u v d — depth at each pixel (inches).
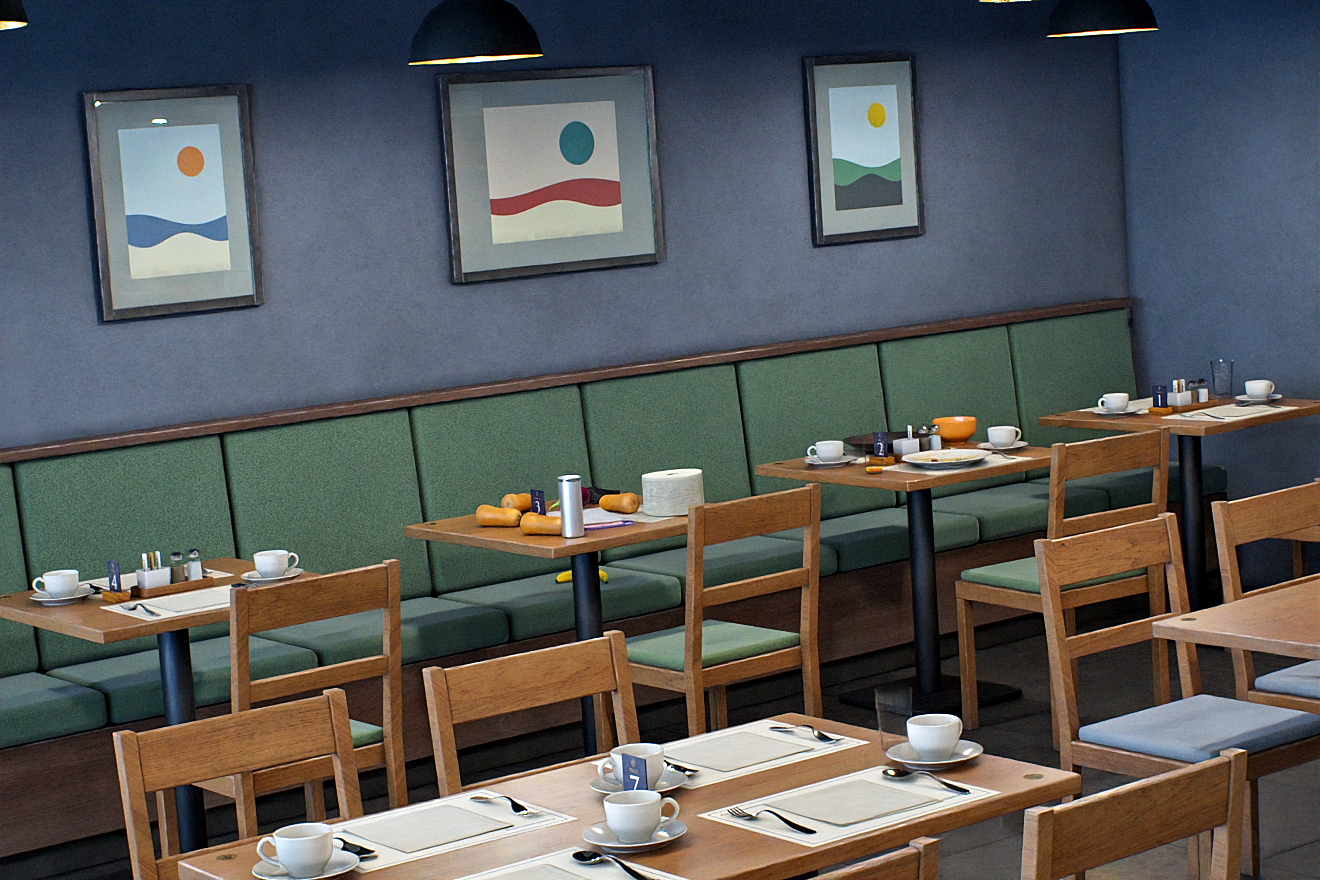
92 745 259.34
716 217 331.03
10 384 273.16
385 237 300.74
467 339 308.57
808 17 338.72
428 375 305.45
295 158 292.82
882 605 325.14
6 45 270.76
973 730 294.82
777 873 144.21
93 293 278.46
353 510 294.85
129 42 279.41
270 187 291.06
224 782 224.97
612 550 316.72
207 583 249.26
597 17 317.72
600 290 320.31
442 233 305.56
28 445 273.89
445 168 304.43
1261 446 364.21
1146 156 373.98
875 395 344.13
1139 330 379.27
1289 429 359.94
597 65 318.12
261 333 291.39
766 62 334.73
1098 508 347.58
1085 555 219.60
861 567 322.11
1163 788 139.79
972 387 355.05
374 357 300.73
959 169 357.12
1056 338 365.51
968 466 297.56
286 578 247.92
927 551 307.80
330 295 296.64
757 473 310.57
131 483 278.30
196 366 286.58
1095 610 352.40
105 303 278.33
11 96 271.42
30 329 274.22
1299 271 355.13
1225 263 365.10
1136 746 211.30
